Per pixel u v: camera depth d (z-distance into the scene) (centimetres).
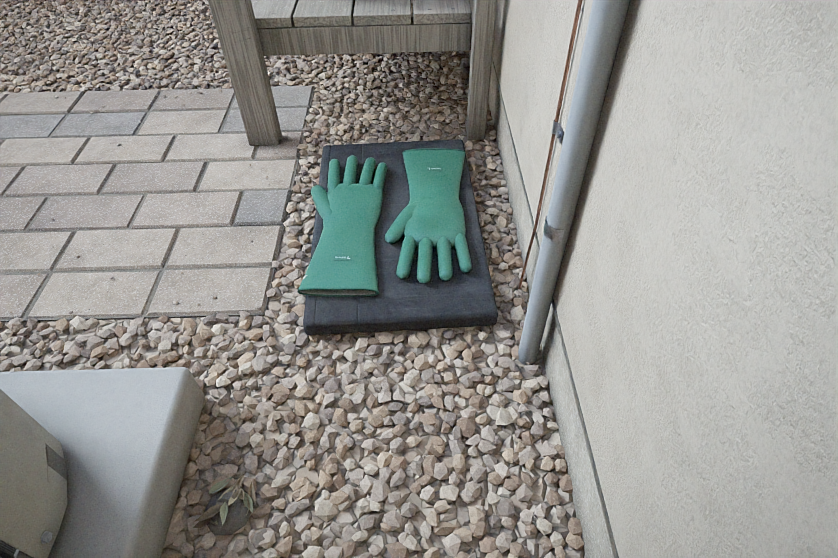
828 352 22.1
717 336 30.3
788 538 24.8
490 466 64.6
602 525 52.2
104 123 118.5
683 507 34.7
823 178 22.1
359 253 82.5
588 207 52.1
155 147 111.5
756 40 26.2
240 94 102.8
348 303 77.9
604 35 41.2
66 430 60.2
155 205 98.7
